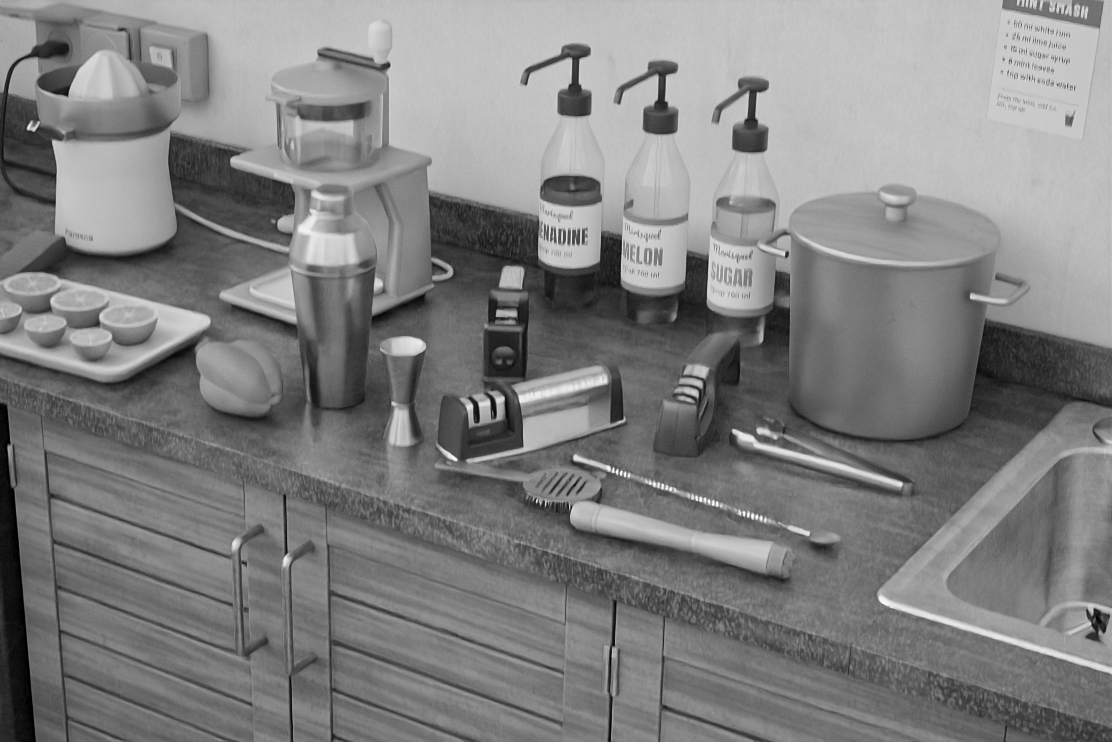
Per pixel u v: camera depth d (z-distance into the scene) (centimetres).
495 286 258.6
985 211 233.8
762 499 209.4
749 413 227.4
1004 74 227.4
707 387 221.9
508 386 216.7
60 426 231.6
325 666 222.2
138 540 231.6
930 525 205.3
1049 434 223.7
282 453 215.9
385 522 208.5
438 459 215.6
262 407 220.9
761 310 240.3
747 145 234.0
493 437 216.4
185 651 233.5
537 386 218.3
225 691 232.2
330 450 216.8
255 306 247.3
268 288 251.3
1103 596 225.5
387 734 221.3
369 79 241.6
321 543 216.8
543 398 218.3
